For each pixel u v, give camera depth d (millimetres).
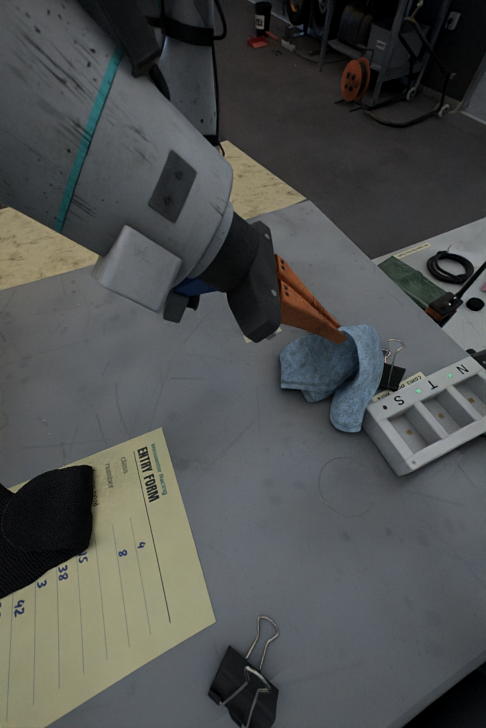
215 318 463
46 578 295
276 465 347
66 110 125
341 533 310
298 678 257
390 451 326
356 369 384
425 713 257
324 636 270
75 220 153
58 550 303
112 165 139
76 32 125
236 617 277
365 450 355
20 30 113
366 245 1941
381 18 3013
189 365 419
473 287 711
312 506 324
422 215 2097
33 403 392
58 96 122
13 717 251
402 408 337
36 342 444
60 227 161
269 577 292
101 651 268
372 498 327
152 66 151
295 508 323
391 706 250
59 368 419
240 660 256
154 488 335
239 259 208
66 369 418
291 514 320
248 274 217
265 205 833
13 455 357
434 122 2806
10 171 133
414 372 409
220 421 376
